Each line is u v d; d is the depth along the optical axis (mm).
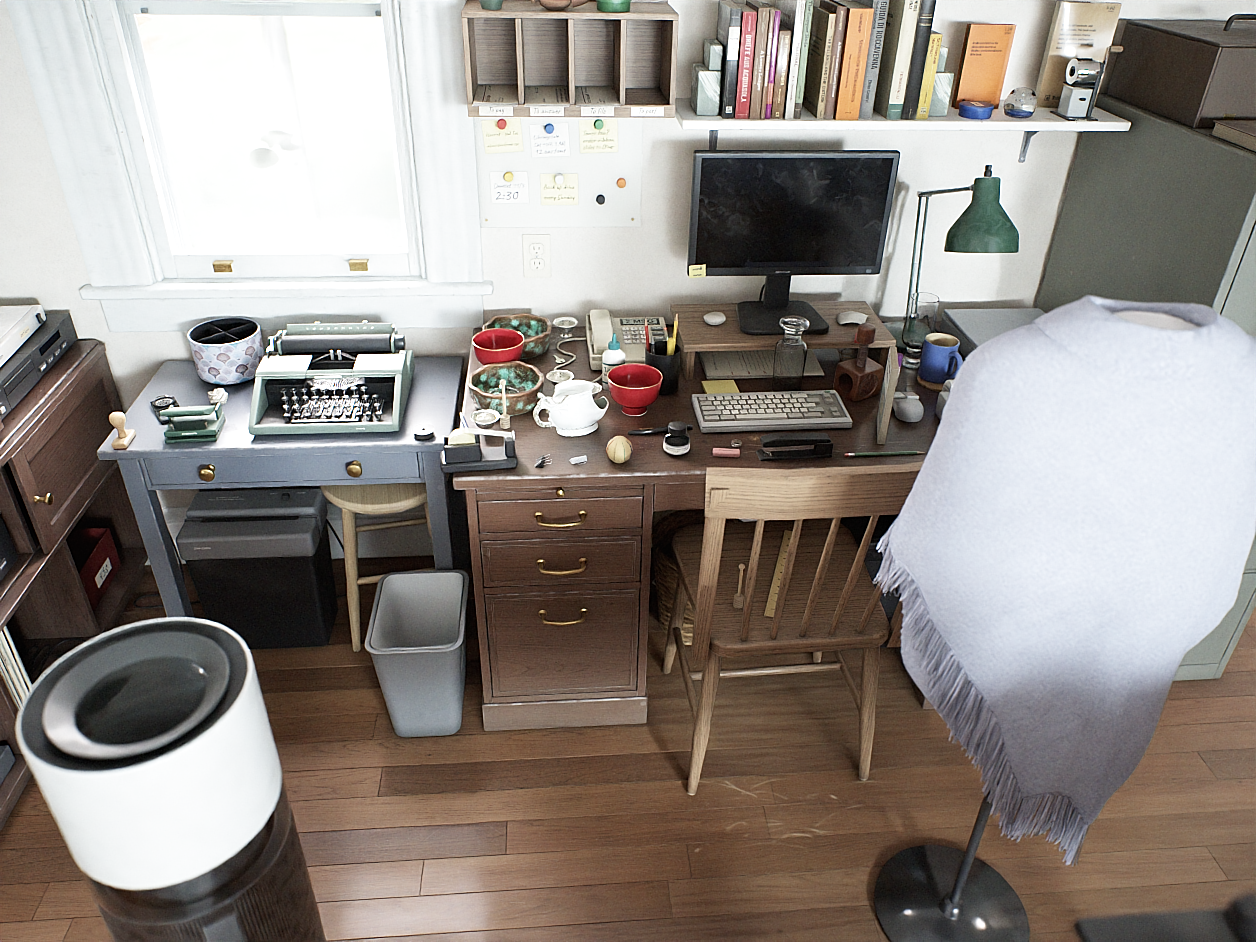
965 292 2528
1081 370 1169
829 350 2362
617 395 2012
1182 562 1269
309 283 2346
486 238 2339
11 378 2045
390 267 2390
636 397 1999
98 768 976
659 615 2569
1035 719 1407
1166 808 2109
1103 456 1188
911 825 2057
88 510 2598
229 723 1030
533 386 2132
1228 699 2395
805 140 2275
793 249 2173
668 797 2105
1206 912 886
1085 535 1243
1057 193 2400
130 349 2416
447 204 2270
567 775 2150
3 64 2043
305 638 2460
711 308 2330
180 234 2437
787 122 2015
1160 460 1183
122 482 2560
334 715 2287
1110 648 1336
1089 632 1325
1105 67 2242
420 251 2347
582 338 2357
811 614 1835
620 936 1829
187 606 2344
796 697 2369
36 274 2293
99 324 2374
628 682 2212
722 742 2241
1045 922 1872
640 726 2278
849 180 2096
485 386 2134
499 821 2045
